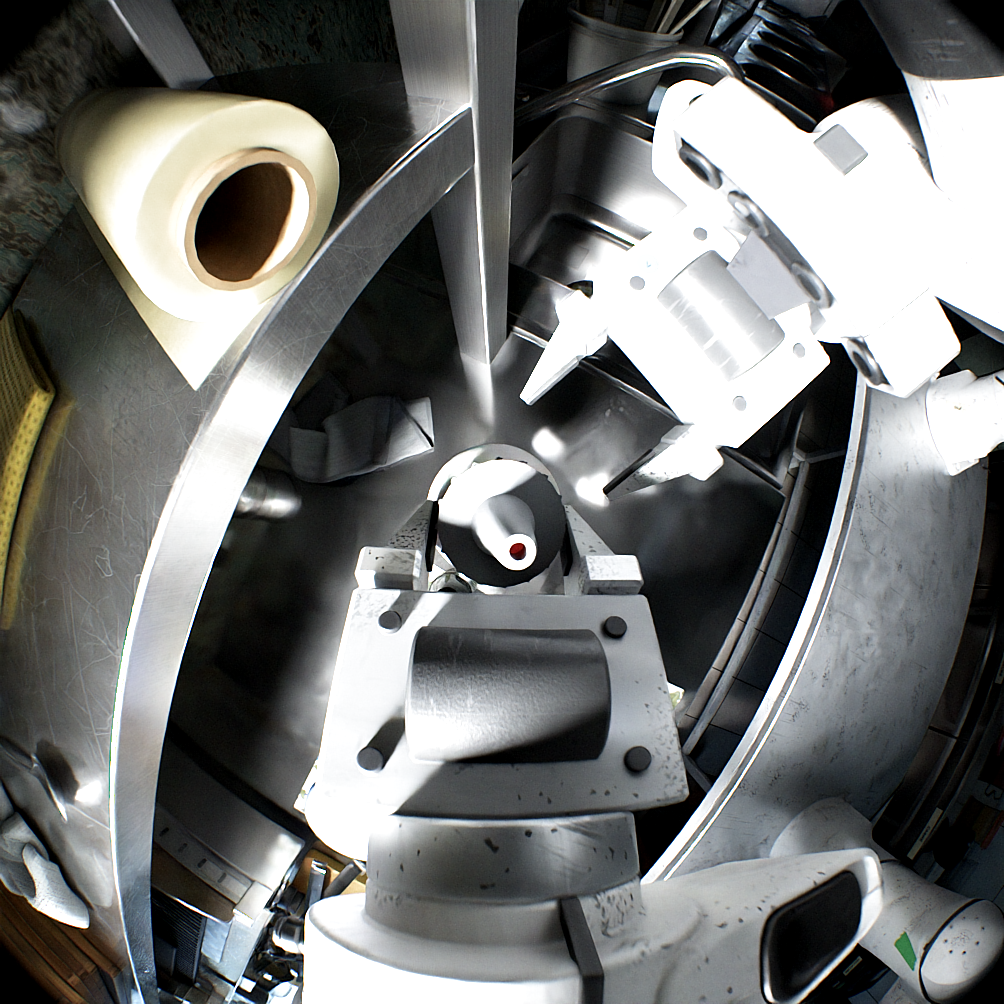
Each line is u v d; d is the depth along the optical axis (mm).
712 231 113
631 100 460
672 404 148
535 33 421
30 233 96
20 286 113
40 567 97
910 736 367
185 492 106
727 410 127
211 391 104
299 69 120
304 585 403
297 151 69
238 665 393
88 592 97
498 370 425
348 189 110
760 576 1278
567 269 721
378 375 422
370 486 413
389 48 265
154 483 101
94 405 103
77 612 96
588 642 81
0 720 86
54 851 78
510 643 80
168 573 111
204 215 93
